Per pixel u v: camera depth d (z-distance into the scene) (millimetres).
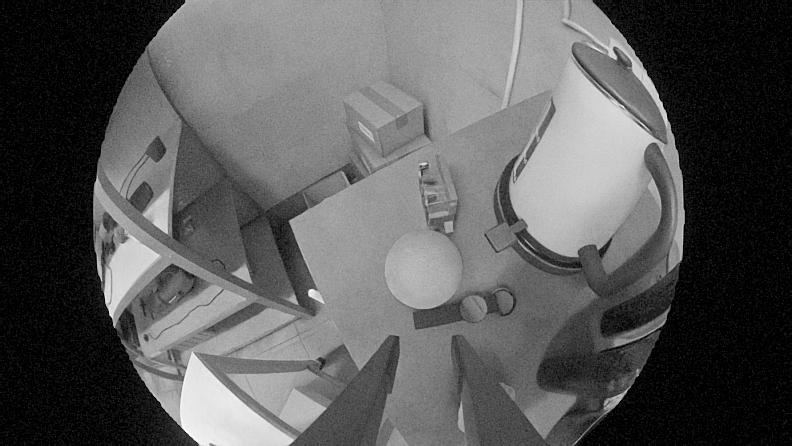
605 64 113
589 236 202
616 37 174
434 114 950
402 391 230
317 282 300
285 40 725
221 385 340
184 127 724
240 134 916
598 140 138
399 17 734
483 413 53
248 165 1050
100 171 178
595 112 129
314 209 350
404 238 239
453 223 314
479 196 327
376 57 971
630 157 122
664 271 177
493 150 361
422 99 965
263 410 343
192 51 535
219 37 567
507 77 521
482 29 484
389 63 1024
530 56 419
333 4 694
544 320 242
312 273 306
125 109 442
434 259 216
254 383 1005
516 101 543
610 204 162
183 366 921
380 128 853
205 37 529
